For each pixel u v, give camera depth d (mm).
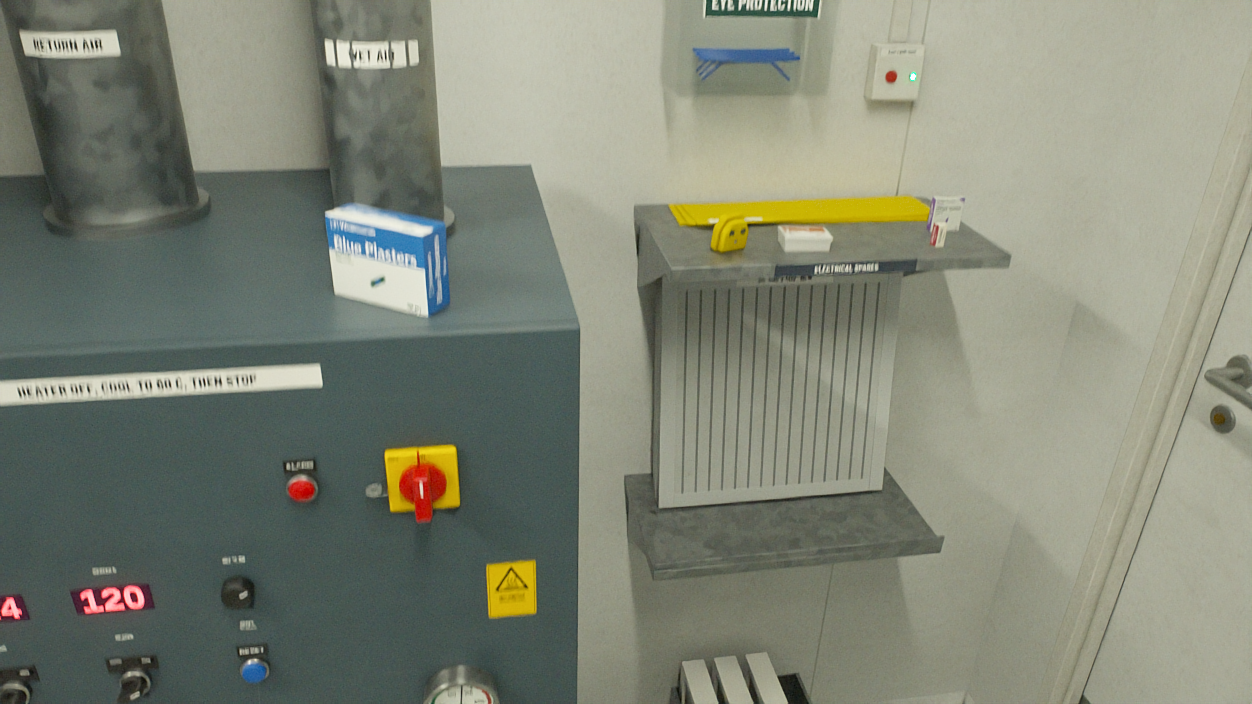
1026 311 1613
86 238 983
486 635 974
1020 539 1829
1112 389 1543
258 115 1245
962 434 1717
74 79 919
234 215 1064
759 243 1259
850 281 1468
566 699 1038
